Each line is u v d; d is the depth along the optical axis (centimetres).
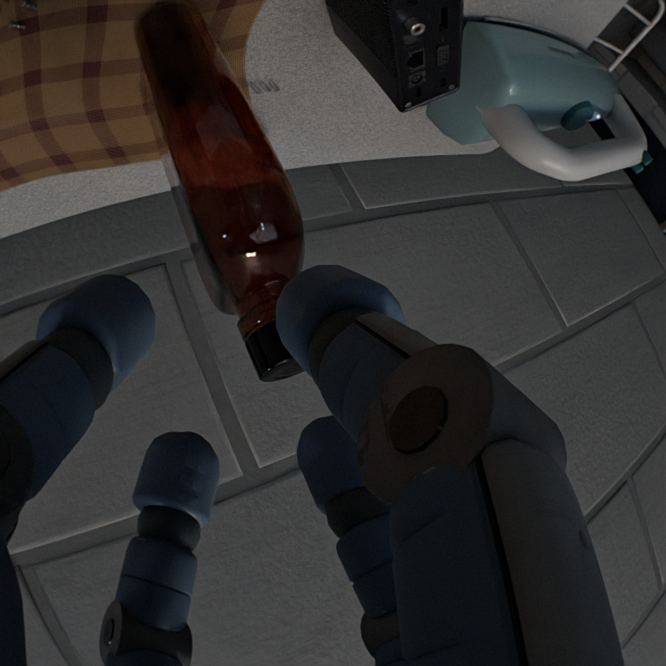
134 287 10.0
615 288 65.9
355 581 10.6
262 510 36.3
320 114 35.1
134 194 34.0
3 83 17.3
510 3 27.7
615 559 46.1
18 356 6.5
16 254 36.4
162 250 42.1
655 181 187.1
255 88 28.9
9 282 35.3
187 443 12.7
